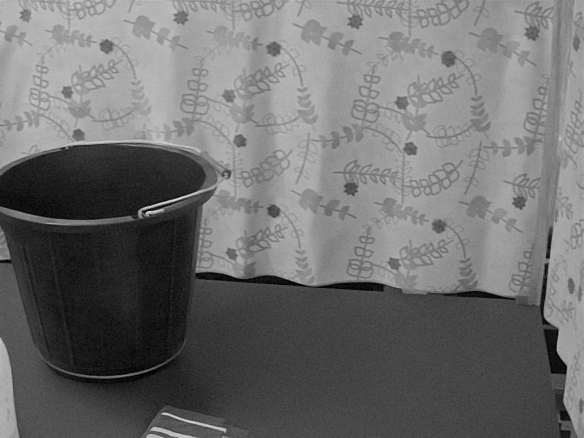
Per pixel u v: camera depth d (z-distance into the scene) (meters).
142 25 1.564
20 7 1.588
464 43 1.502
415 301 1.622
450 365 1.430
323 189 1.611
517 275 1.617
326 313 1.582
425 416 1.306
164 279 1.329
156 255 1.300
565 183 1.483
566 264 1.496
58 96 1.621
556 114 1.483
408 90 1.547
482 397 1.348
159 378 1.391
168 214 1.262
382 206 1.633
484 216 1.609
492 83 1.526
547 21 1.467
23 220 1.235
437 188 1.589
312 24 1.522
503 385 1.376
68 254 1.260
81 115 1.622
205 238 1.695
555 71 1.460
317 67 1.544
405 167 1.593
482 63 1.513
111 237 1.253
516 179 1.564
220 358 1.447
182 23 1.546
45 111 1.639
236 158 1.620
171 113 1.600
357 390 1.368
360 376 1.403
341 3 1.504
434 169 1.578
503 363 1.434
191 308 1.464
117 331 1.325
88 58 1.588
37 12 1.580
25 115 1.662
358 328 1.536
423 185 1.591
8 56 1.620
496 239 1.615
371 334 1.518
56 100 1.625
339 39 1.525
